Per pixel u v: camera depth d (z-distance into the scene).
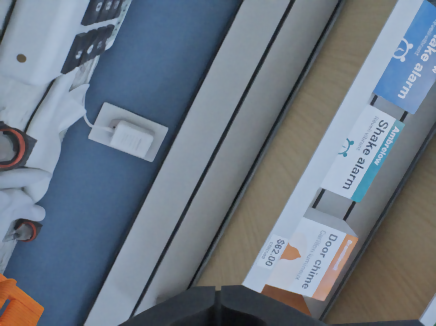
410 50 0.518
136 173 0.634
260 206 0.569
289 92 0.635
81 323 0.682
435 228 0.629
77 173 0.611
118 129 0.571
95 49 0.318
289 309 0.105
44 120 0.365
